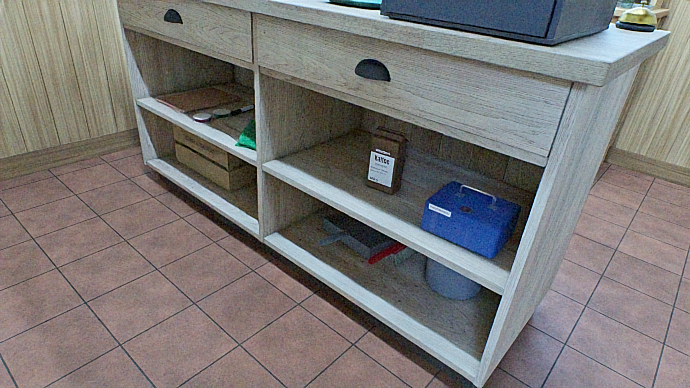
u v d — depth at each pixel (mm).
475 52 771
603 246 1868
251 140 1499
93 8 2013
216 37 1335
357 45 989
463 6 783
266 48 1198
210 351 1242
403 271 1446
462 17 791
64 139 2124
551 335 1391
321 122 1560
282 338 1302
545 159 799
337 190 1289
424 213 1108
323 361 1239
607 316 1487
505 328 1024
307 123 1505
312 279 1516
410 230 1127
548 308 1501
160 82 1938
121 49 2169
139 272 1513
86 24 2012
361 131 1736
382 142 1231
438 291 1355
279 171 1372
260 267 1583
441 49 812
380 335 1339
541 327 1419
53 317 1310
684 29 2253
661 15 2096
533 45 723
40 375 1136
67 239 1646
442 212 1071
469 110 859
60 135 2104
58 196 1908
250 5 1124
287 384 1165
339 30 958
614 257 1801
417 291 1363
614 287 1628
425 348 1181
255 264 1596
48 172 2091
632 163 2606
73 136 2150
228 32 1287
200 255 1619
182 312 1364
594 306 1527
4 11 1772
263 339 1293
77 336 1254
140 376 1155
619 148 2631
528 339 1369
